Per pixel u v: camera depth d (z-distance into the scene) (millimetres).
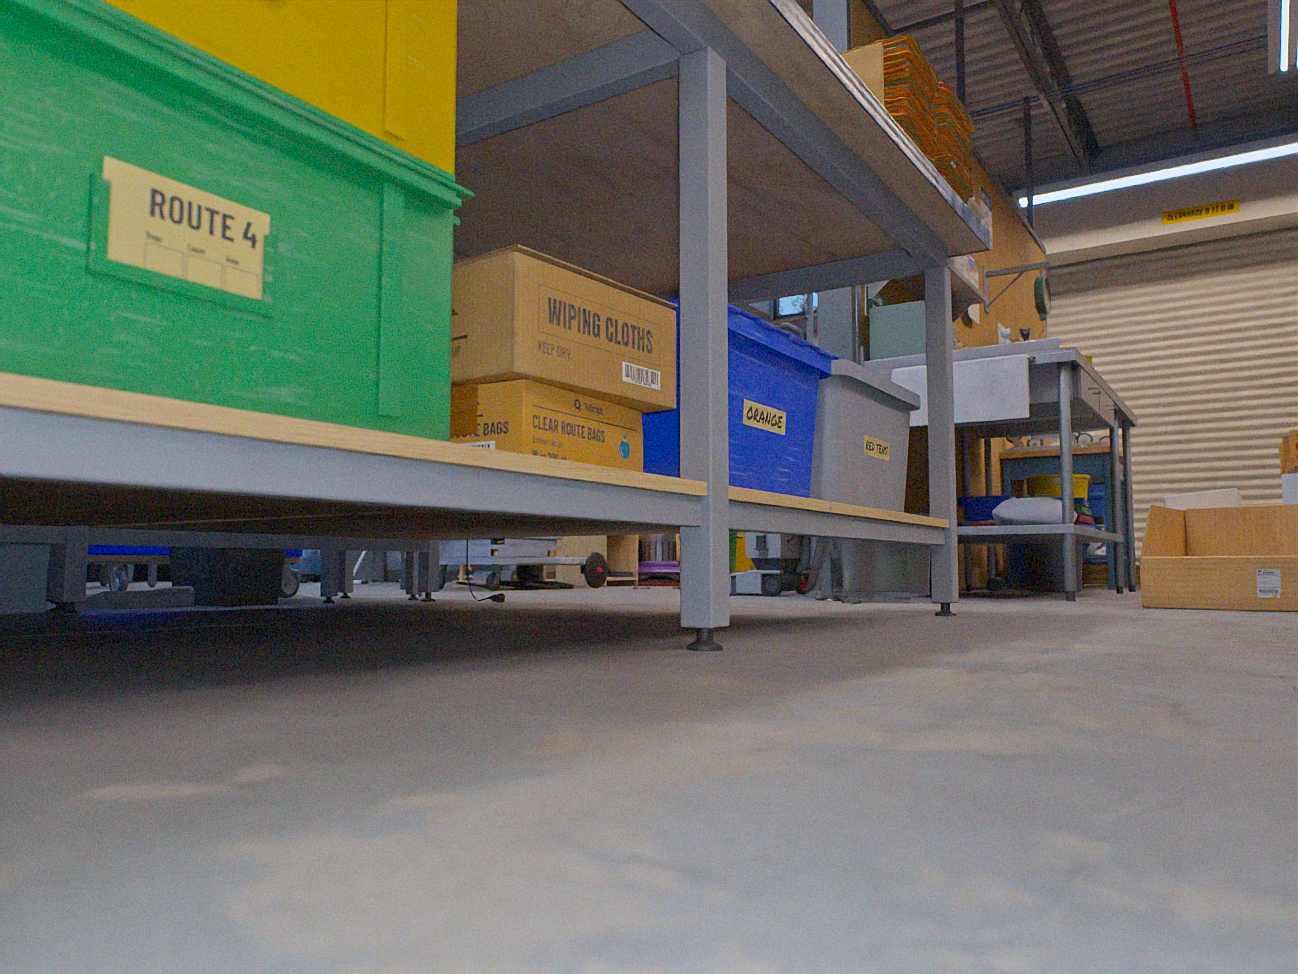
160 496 1263
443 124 915
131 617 2076
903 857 352
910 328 3569
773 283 2473
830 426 1888
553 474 978
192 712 705
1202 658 1146
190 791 455
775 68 1466
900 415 2197
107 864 342
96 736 603
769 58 1438
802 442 1745
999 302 5649
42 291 601
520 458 935
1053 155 7951
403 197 860
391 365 839
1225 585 2525
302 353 766
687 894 312
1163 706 742
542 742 585
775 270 2457
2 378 554
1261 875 332
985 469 5039
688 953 264
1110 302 7734
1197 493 5760
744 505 1353
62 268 611
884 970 253
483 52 1422
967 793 453
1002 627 1756
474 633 1574
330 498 758
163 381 666
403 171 860
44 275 602
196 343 688
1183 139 7556
